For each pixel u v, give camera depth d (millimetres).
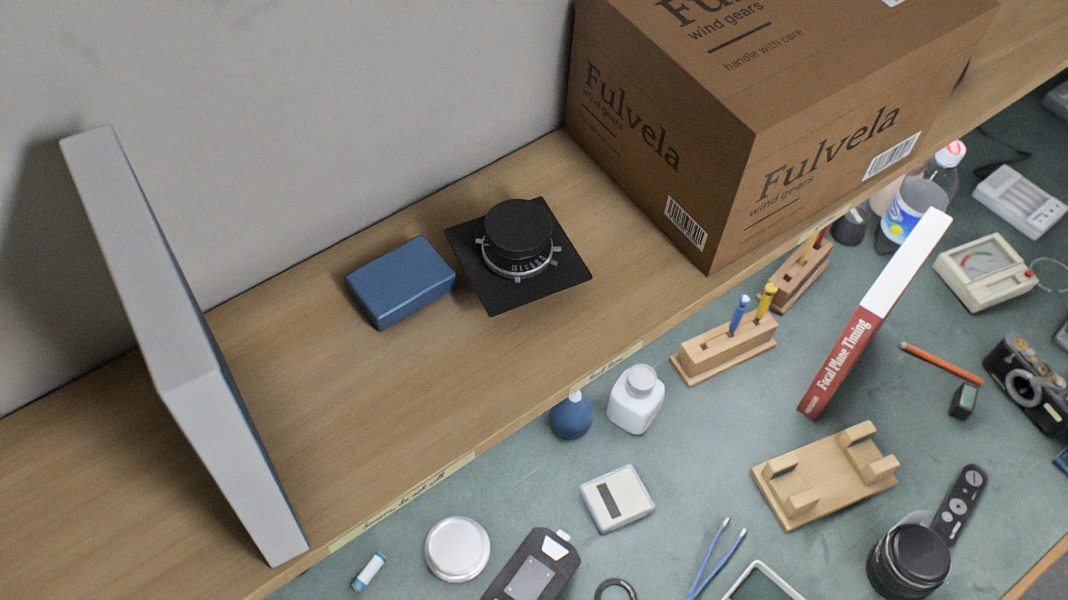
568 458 1168
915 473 1174
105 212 480
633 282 788
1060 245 1401
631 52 727
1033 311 1328
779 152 691
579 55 798
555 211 830
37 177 569
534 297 736
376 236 806
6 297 620
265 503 555
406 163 788
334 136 709
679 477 1158
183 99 596
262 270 768
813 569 1097
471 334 751
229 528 651
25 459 675
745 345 1233
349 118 705
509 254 718
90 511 654
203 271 724
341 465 681
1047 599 1953
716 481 1157
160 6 539
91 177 494
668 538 1112
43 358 681
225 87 610
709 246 766
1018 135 1536
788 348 1275
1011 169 1453
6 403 690
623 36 726
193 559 637
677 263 801
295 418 702
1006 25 1008
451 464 687
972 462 1186
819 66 687
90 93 551
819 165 759
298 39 620
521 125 854
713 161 704
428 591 1065
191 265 710
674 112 718
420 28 685
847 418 1216
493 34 740
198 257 709
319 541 648
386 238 805
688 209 766
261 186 697
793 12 723
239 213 703
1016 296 1342
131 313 445
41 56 515
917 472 1175
